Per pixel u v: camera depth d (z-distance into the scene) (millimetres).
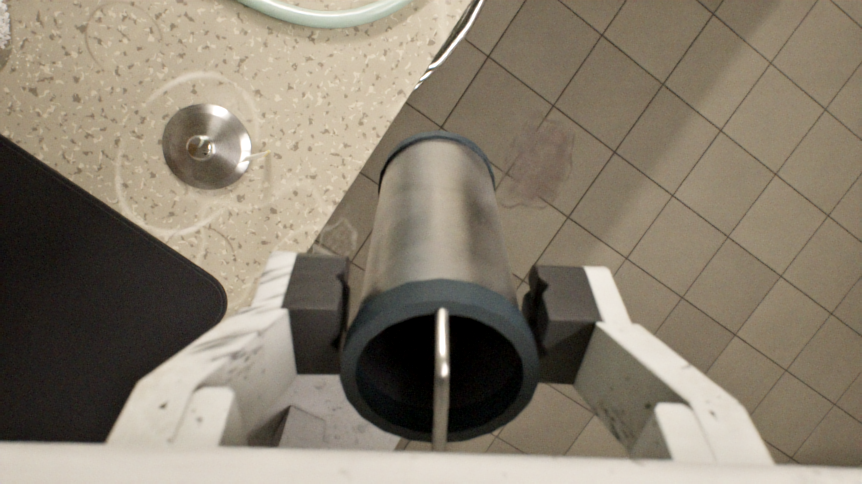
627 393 91
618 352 90
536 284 103
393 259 104
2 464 58
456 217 113
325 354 98
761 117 1403
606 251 1429
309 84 432
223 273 453
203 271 447
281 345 92
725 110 1389
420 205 118
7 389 448
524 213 1383
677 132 1386
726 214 1445
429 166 135
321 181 447
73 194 424
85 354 449
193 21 414
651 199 1414
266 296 92
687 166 1407
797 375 1567
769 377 1558
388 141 1310
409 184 129
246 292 458
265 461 60
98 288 440
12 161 415
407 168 138
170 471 59
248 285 458
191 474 58
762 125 1408
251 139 435
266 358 90
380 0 416
